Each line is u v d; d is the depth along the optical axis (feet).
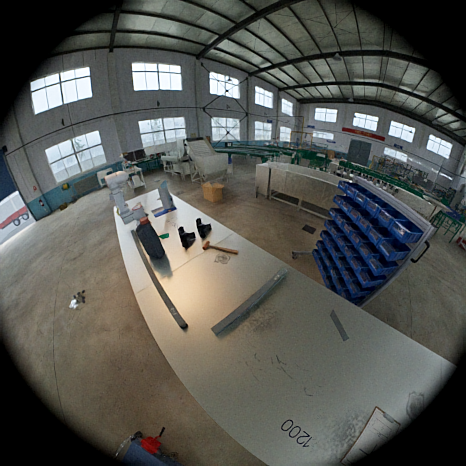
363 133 42.183
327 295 2.479
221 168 14.710
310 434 0.665
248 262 3.314
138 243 3.667
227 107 32.708
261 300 2.531
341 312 2.134
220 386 1.362
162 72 17.554
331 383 1.204
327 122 51.444
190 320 2.203
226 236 4.103
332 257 5.010
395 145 33.866
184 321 2.070
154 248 3.115
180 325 2.007
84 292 4.597
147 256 3.440
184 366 1.565
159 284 2.638
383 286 2.683
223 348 1.838
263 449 0.594
